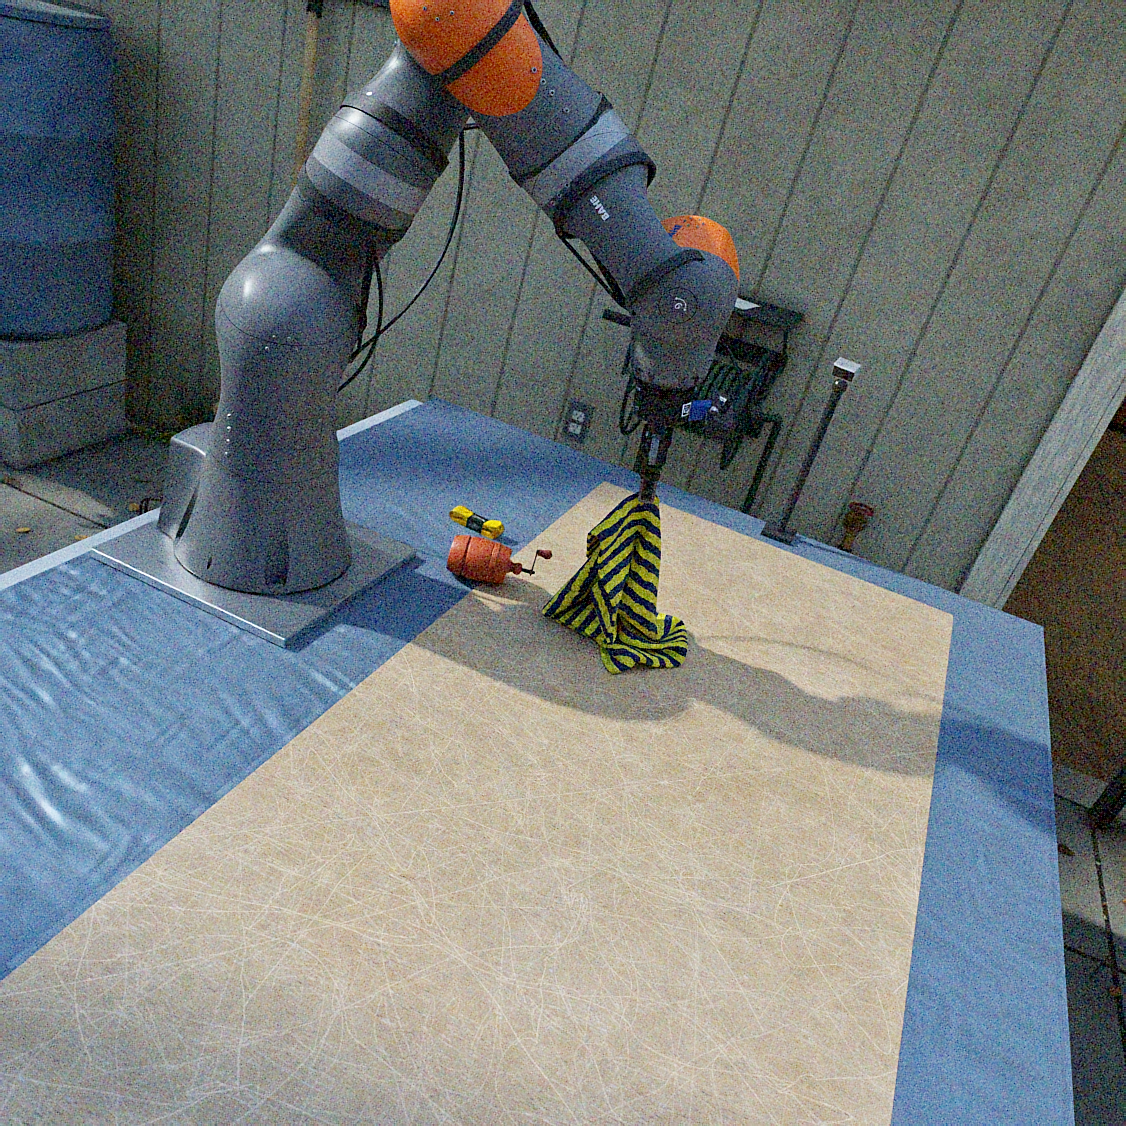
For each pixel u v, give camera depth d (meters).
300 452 1.216
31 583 1.211
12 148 2.369
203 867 0.901
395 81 1.086
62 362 2.755
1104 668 3.241
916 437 2.334
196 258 2.889
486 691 1.229
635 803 1.110
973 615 1.746
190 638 1.188
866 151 2.128
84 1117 0.693
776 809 1.157
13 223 2.458
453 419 1.996
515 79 0.999
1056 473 2.232
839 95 2.103
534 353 2.612
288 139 2.623
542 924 0.932
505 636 1.346
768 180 2.224
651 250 1.056
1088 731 2.858
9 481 2.702
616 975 0.900
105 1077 0.720
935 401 2.285
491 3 0.964
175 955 0.818
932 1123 0.842
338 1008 0.809
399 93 1.081
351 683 1.183
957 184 2.089
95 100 2.476
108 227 2.705
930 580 2.464
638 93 2.251
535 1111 0.771
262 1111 0.724
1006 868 1.159
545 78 1.011
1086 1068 1.796
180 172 2.789
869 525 2.464
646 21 2.184
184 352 3.049
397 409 1.982
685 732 1.248
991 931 1.062
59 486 2.748
